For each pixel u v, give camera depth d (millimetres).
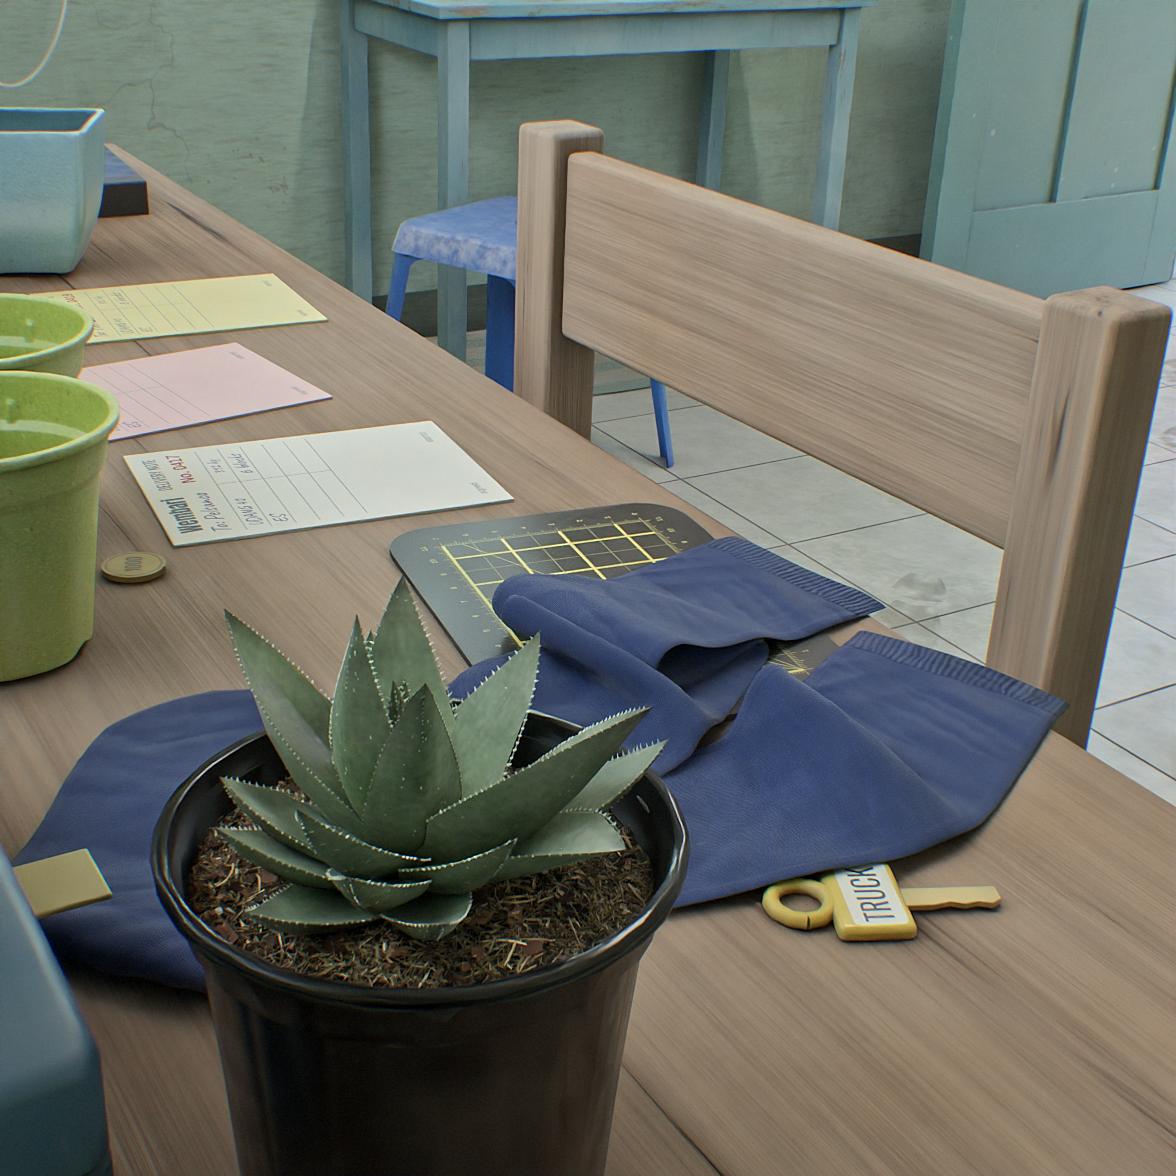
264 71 3087
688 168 3656
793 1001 431
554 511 719
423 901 314
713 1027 421
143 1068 399
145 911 436
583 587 606
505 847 292
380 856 300
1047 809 519
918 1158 383
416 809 306
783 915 458
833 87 3186
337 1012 287
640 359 855
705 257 792
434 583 643
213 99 3059
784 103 3719
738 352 787
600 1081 325
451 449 776
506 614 560
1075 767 543
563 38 2850
